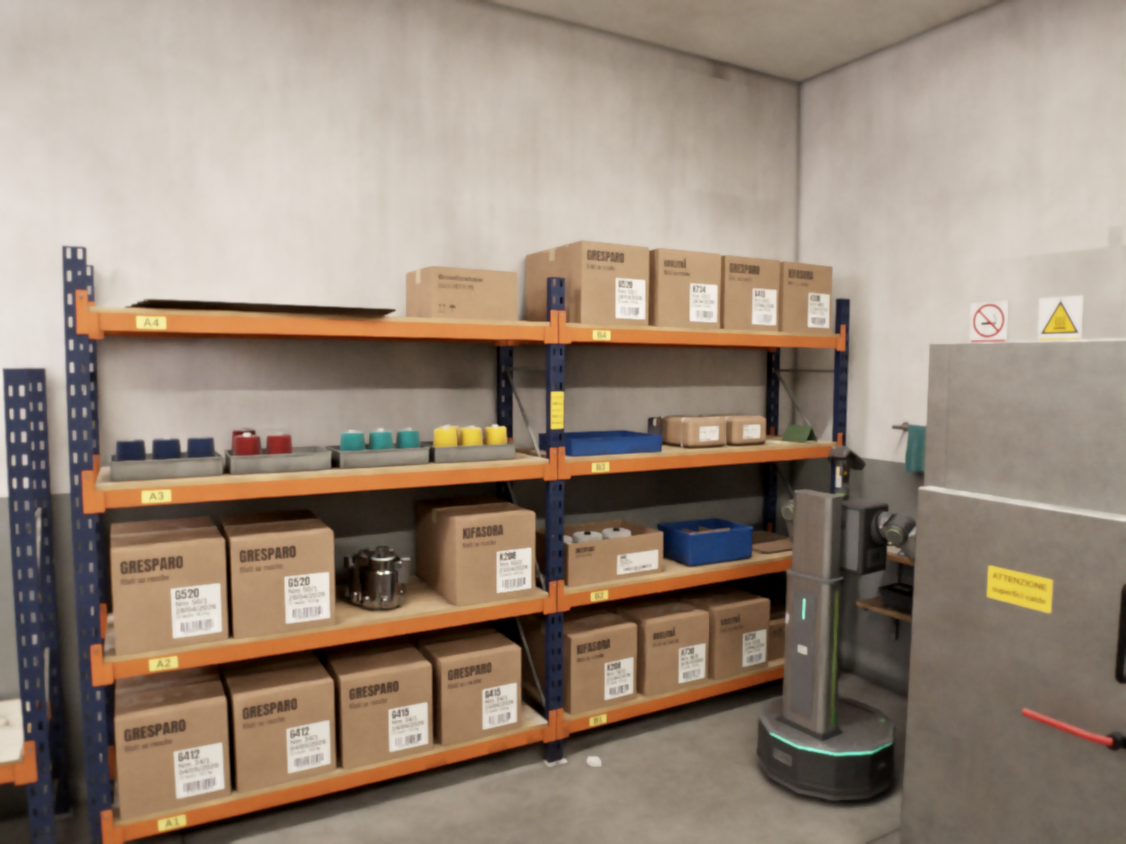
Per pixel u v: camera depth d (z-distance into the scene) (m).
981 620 2.425
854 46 4.240
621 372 4.299
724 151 4.556
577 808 3.168
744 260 3.913
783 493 4.965
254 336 3.288
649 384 4.397
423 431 3.762
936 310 4.050
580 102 4.066
